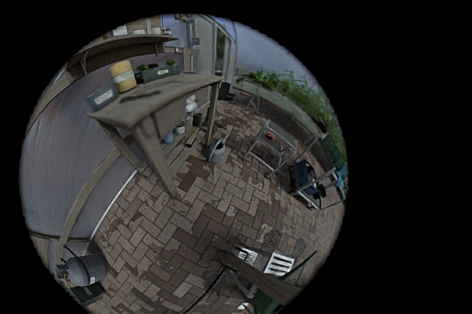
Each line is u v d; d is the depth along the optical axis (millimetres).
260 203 850
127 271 601
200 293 496
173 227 819
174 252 714
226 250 688
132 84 335
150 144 321
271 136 853
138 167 839
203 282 556
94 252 651
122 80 284
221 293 470
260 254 611
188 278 587
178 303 439
